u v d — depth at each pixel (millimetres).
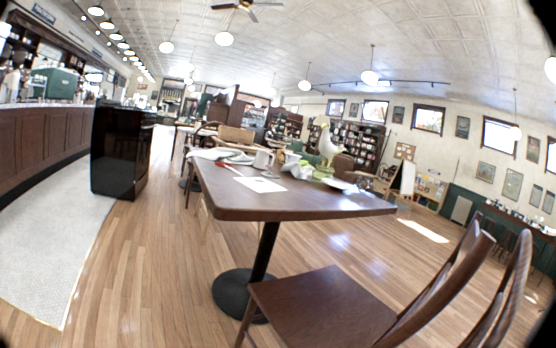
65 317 339
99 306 536
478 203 3085
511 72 1005
